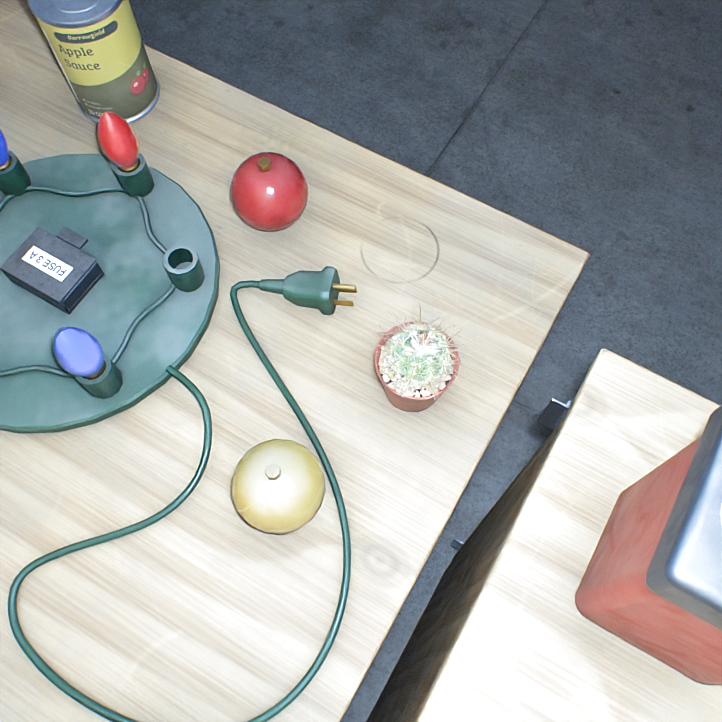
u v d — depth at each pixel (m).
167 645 0.467
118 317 0.553
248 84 1.675
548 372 1.374
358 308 0.570
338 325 0.564
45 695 0.454
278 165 0.552
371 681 1.149
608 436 0.433
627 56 1.717
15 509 0.503
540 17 1.770
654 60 1.712
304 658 0.464
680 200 1.543
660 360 1.386
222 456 0.520
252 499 0.450
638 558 0.311
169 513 0.499
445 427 0.529
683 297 1.444
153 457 0.519
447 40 1.736
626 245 1.495
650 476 0.365
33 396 0.525
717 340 1.404
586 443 0.431
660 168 1.578
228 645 0.467
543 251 0.593
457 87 1.674
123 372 0.534
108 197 0.599
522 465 1.298
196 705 0.452
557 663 0.381
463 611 0.507
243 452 0.521
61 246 0.554
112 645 0.467
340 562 0.489
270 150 0.636
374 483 0.512
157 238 0.583
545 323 0.566
